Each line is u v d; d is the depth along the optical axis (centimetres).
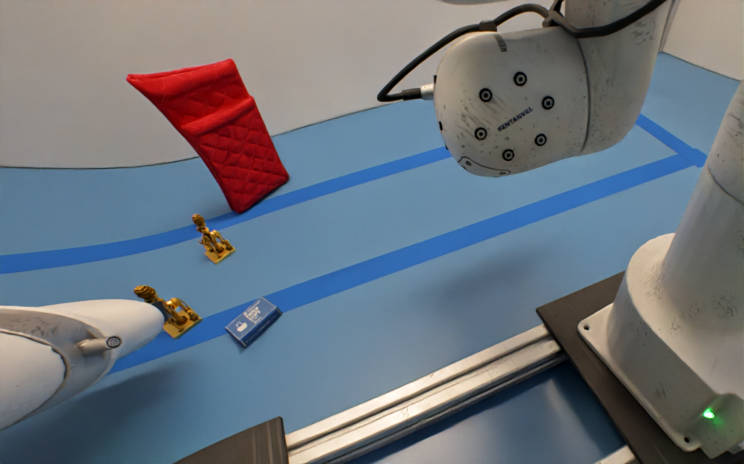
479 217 50.2
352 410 30.7
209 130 44.6
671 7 80.6
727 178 18.7
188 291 43.9
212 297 43.1
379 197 53.9
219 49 56.5
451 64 19.2
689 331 24.7
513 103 18.7
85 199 56.2
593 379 30.9
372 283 43.5
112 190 57.9
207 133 44.7
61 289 45.0
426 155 60.5
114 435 33.7
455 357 36.8
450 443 31.6
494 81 18.3
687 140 60.6
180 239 50.1
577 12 20.0
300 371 36.5
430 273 44.1
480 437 31.8
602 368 31.5
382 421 30.0
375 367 36.5
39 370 25.1
